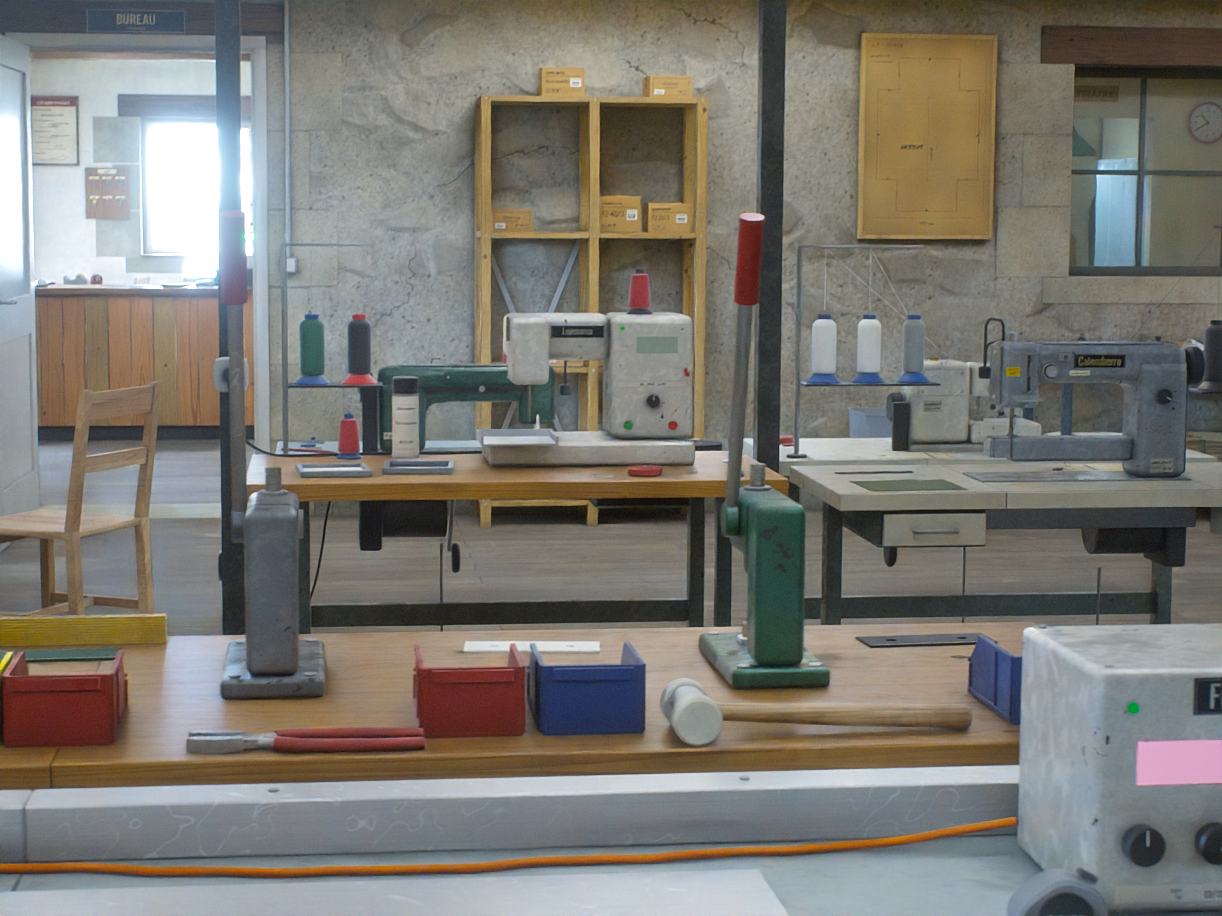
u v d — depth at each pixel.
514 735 2.262
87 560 9.144
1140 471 5.643
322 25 10.228
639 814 2.018
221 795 1.990
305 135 10.270
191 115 17.899
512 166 10.402
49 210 17.854
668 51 10.431
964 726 2.295
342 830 1.986
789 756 2.226
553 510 10.603
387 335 10.419
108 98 17.814
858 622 7.879
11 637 2.707
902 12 10.543
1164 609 6.366
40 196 17.834
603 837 2.016
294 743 2.184
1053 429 10.855
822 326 6.035
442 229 10.395
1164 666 1.823
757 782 2.047
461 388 6.116
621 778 2.058
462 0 10.292
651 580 8.738
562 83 10.061
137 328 13.716
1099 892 1.701
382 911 1.819
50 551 7.205
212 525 10.161
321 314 10.371
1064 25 10.643
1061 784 1.892
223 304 5.699
